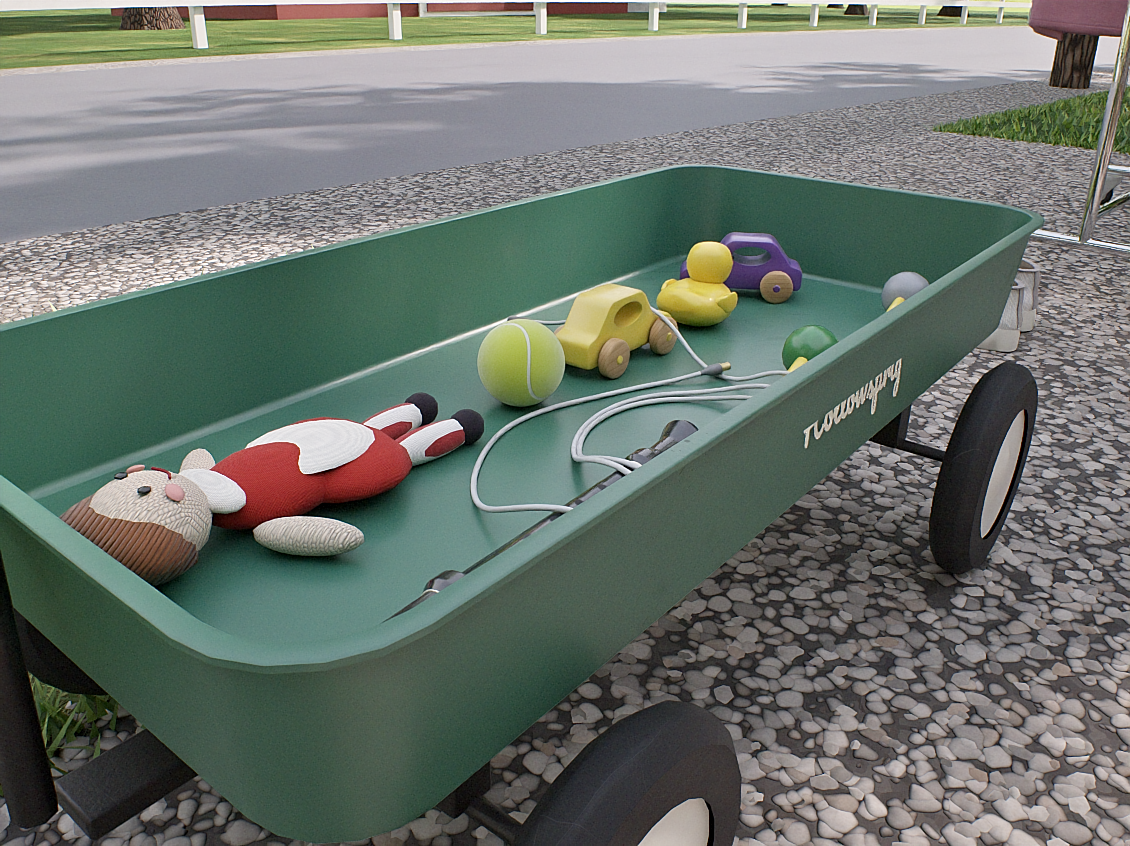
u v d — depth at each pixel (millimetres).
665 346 811
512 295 898
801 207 1030
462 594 312
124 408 618
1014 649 769
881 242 983
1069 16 1733
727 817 482
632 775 390
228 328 669
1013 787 630
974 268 693
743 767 651
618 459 574
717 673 742
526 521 560
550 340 688
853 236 1001
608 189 987
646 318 797
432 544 536
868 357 589
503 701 373
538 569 356
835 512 974
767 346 839
